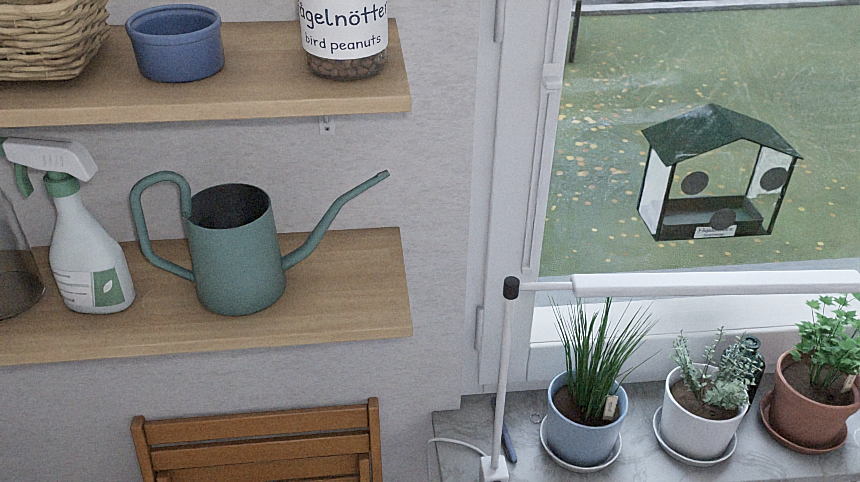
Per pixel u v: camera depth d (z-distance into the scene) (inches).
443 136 39.20
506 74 38.23
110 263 34.71
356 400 50.45
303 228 41.72
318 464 52.26
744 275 37.33
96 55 31.28
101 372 46.51
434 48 36.29
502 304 47.58
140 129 37.21
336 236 41.41
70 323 35.76
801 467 48.45
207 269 34.78
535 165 41.33
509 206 43.12
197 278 35.78
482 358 50.29
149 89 28.82
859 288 36.99
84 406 48.08
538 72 38.35
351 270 39.05
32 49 27.41
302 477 52.67
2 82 29.14
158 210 40.07
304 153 38.94
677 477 47.72
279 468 52.05
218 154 38.46
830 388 48.40
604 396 46.91
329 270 39.04
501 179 41.97
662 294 36.78
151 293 37.51
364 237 41.35
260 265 35.16
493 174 41.77
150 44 28.17
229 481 52.13
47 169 32.01
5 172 37.86
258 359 47.27
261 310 36.55
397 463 54.88
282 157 38.95
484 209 43.69
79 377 46.56
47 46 29.33
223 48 32.02
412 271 44.36
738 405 48.07
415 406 51.42
